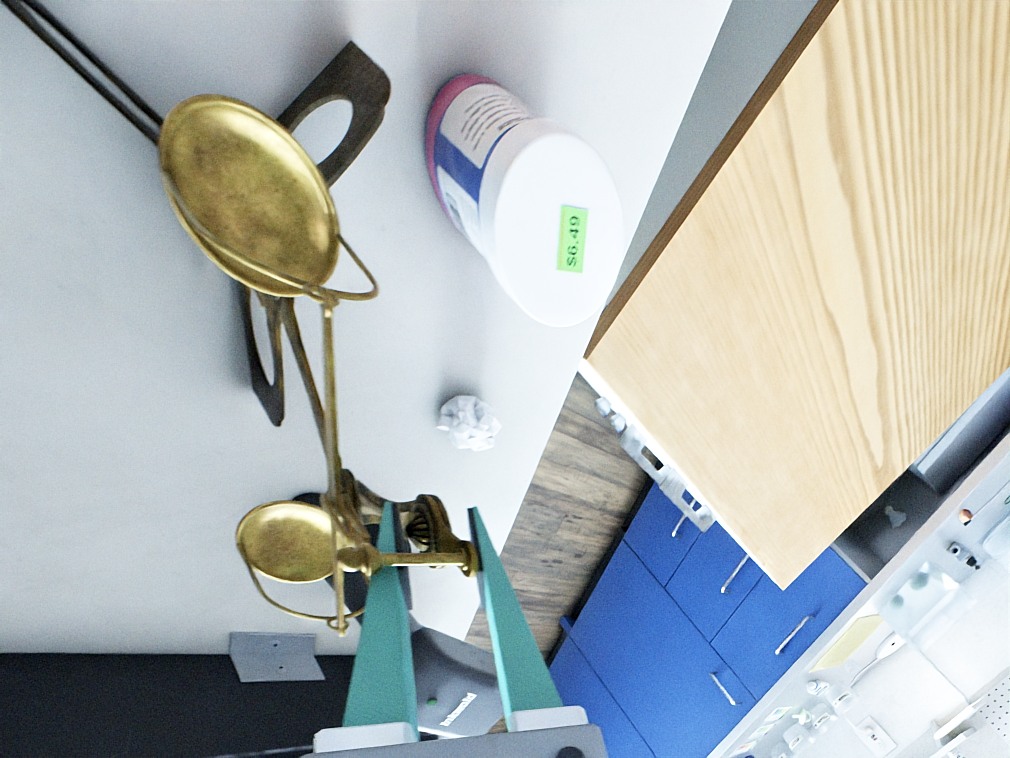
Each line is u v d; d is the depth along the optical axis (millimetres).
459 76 261
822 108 475
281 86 237
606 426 1492
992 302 833
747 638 1523
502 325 362
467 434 377
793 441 817
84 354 265
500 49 265
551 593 1903
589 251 276
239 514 360
